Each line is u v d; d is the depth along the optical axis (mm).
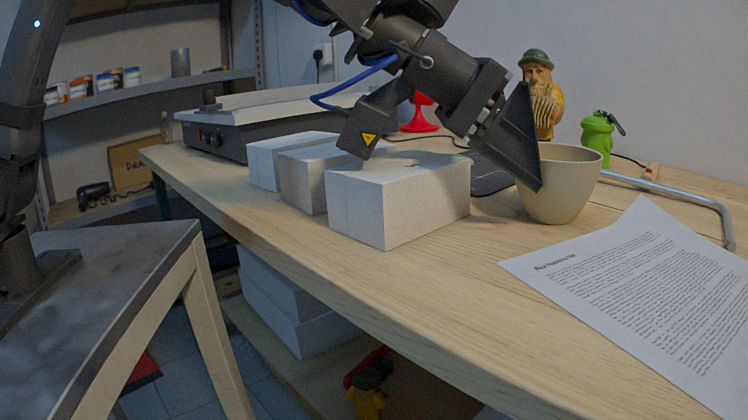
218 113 692
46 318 245
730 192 460
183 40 1751
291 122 730
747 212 377
